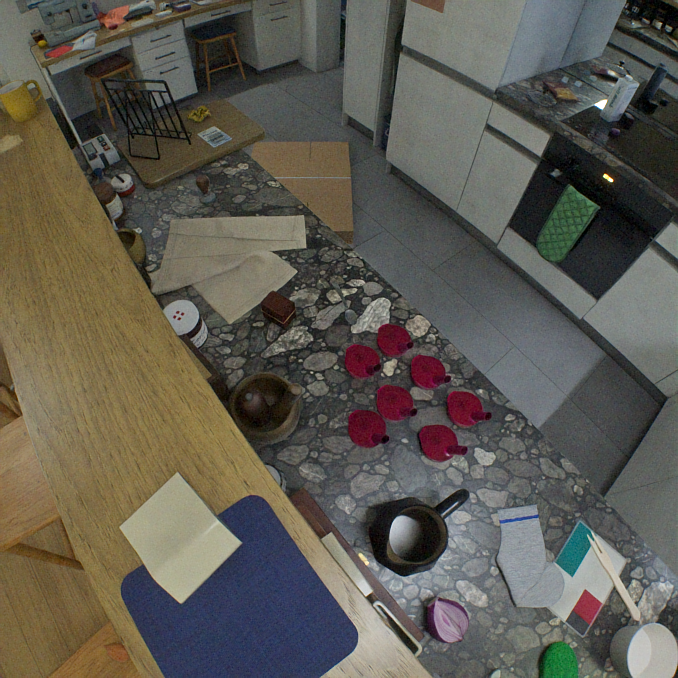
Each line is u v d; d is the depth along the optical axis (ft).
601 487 5.129
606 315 5.747
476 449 2.484
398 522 2.221
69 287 1.953
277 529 1.411
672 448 4.081
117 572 1.291
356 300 3.048
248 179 3.753
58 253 2.077
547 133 4.927
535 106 4.898
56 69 7.110
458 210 7.238
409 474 2.393
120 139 4.136
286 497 1.484
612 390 5.941
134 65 8.674
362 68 7.667
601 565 2.094
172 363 1.754
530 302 6.783
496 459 2.451
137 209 3.511
